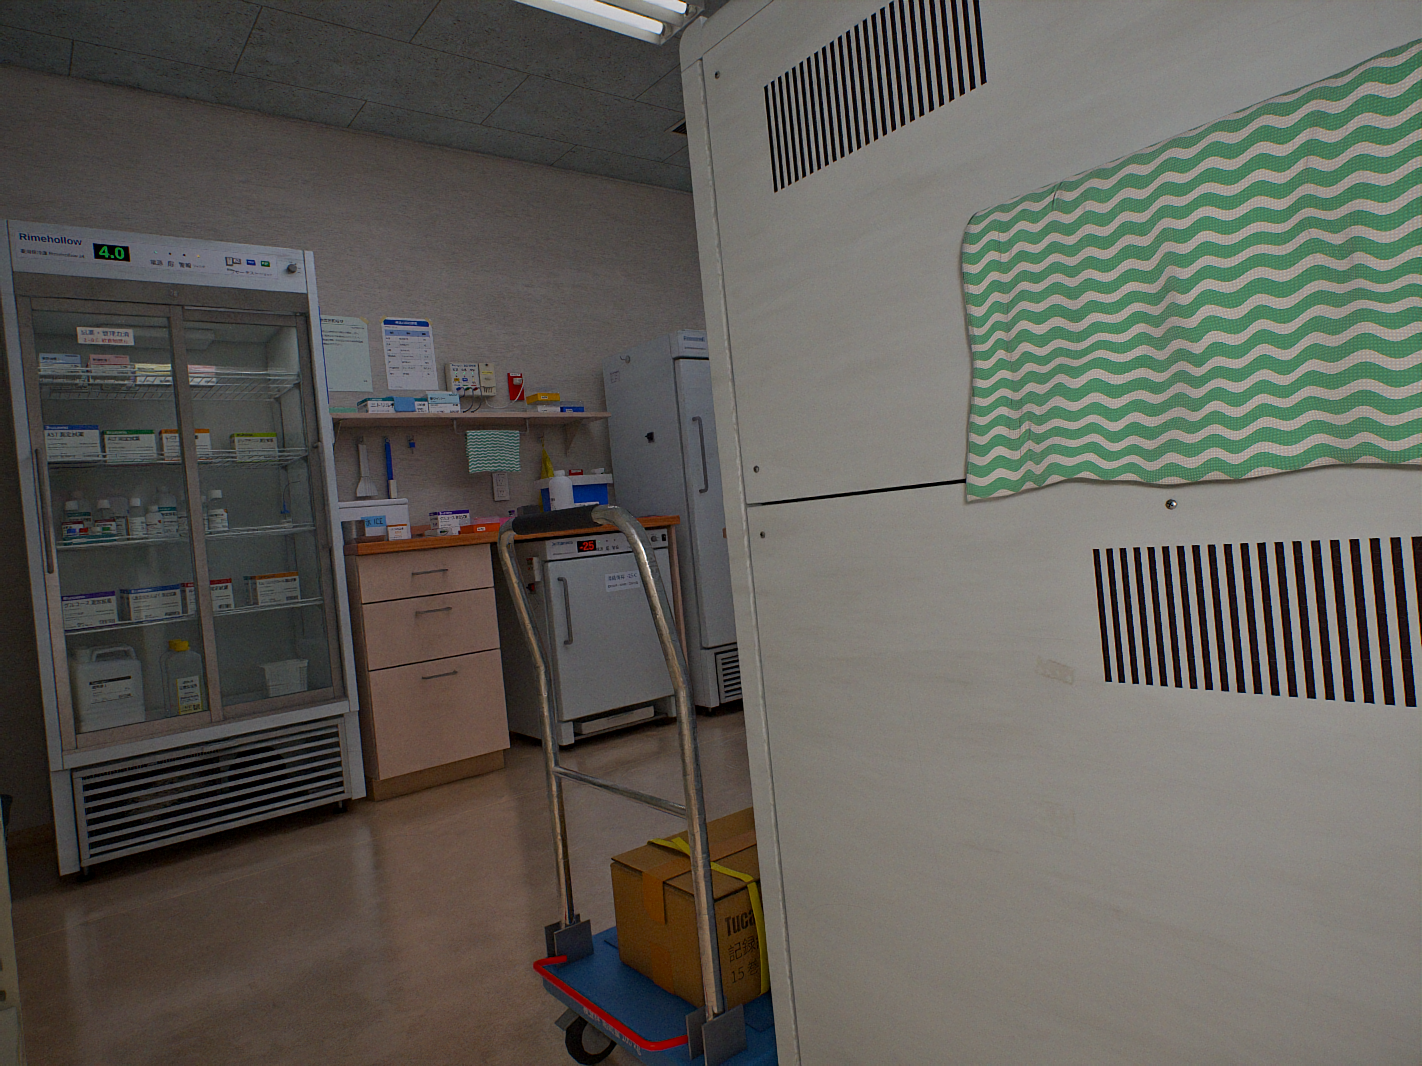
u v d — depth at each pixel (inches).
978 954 28.76
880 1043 32.50
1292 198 18.12
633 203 174.69
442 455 148.22
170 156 126.30
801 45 31.58
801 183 32.12
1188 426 19.81
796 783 34.92
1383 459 17.21
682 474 147.73
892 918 31.55
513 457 147.60
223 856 101.33
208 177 129.12
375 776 116.19
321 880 90.68
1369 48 18.92
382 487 141.90
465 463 150.60
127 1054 61.12
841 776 32.96
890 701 30.81
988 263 23.44
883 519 30.39
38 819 113.18
